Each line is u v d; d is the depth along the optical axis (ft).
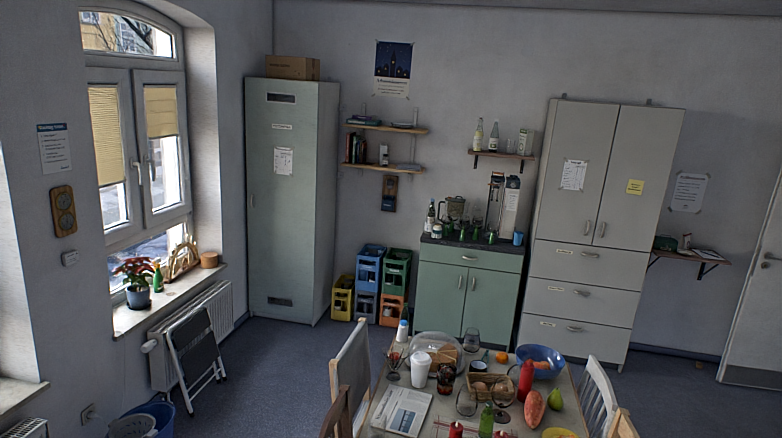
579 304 11.904
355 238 14.253
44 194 6.818
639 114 10.488
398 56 12.597
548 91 12.105
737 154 11.658
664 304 12.971
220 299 11.207
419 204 13.575
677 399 11.360
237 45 11.369
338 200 14.033
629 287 11.546
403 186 13.526
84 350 7.899
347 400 5.993
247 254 13.197
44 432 6.819
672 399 11.345
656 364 12.774
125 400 9.039
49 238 6.986
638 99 11.754
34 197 6.673
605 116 10.632
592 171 10.997
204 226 11.758
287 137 11.921
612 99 11.867
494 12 11.865
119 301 9.624
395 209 13.696
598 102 10.933
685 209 12.217
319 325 13.482
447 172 13.169
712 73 11.305
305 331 13.117
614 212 11.146
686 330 13.044
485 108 12.516
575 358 12.522
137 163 9.336
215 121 10.948
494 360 7.926
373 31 12.555
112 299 9.428
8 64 6.105
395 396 6.805
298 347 12.331
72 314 7.565
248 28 11.775
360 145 12.986
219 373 11.069
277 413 9.909
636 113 10.495
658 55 11.420
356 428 7.369
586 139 10.838
